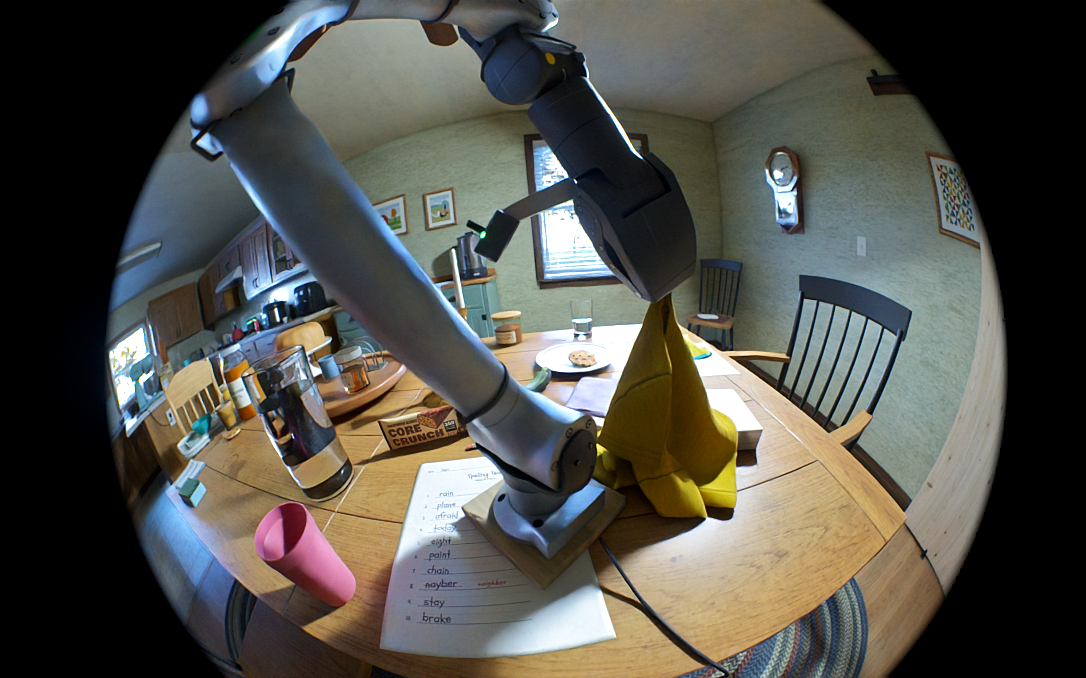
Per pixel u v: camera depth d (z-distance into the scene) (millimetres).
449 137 1809
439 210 2084
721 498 258
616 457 349
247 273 1746
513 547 235
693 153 1915
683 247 219
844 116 442
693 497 256
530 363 715
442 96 1285
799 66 442
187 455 266
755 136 1306
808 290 661
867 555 116
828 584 121
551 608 187
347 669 192
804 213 1168
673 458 285
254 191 51
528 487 222
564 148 179
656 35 697
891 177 365
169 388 292
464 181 2004
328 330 2142
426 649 139
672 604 174
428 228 2136
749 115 1239
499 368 180
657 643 142
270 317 1805
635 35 733
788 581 150
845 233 878
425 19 68
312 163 62
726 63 781
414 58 752
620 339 833
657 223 203
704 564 203
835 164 731
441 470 367
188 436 345
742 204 1807
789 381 1631
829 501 210
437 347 137
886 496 160
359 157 1756
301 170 60
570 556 223
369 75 736
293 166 56
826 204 948
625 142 173
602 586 204
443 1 54
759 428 321
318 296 2038
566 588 206
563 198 220
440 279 2328
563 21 650
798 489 247
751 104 1145
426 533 265
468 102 1467
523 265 2345
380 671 395
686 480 266
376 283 104
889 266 616
